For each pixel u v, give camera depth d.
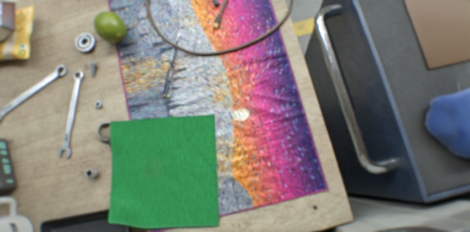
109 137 0.657
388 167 0.590
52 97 0.686
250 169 0.617
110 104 0.670
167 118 0.648
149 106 0.659
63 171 0.654
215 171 0.619
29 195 0.652
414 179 0.530
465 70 0.554
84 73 0.689
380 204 0.712
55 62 0.701
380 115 0.602
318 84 1.007
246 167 0.618
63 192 0.646
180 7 0.693
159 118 0.649
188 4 0.692
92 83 0.683
